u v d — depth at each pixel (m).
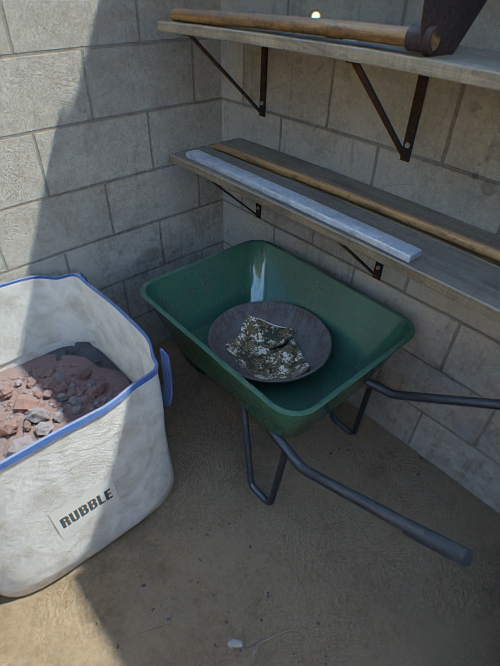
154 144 1.594
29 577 1.200
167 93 1.524
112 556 1.365
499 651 1.176
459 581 1.326
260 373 1.484
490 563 1.368
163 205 1.759
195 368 2.002
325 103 1.341
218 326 1.540
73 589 1.284
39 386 1.493
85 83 1.327
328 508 1.511
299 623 1.233
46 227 1.480
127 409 1.126
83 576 1.315
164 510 1.491
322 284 1.565
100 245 1.658
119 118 1.457
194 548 1.394
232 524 1.459
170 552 1.382
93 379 1.550
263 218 1.801
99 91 1.368
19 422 1.338
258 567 1.353
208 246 2.042
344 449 1.701
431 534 0.856
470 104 1.030
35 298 1.520
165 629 1.212
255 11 1.383
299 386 1.457
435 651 1.179
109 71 1.356
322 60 1.282
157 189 1.701
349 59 0.866
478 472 1.496
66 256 1.586
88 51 1.284
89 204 1.544
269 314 1.640
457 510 1.510
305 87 1.370
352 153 1.346
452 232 1.027
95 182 1.517
